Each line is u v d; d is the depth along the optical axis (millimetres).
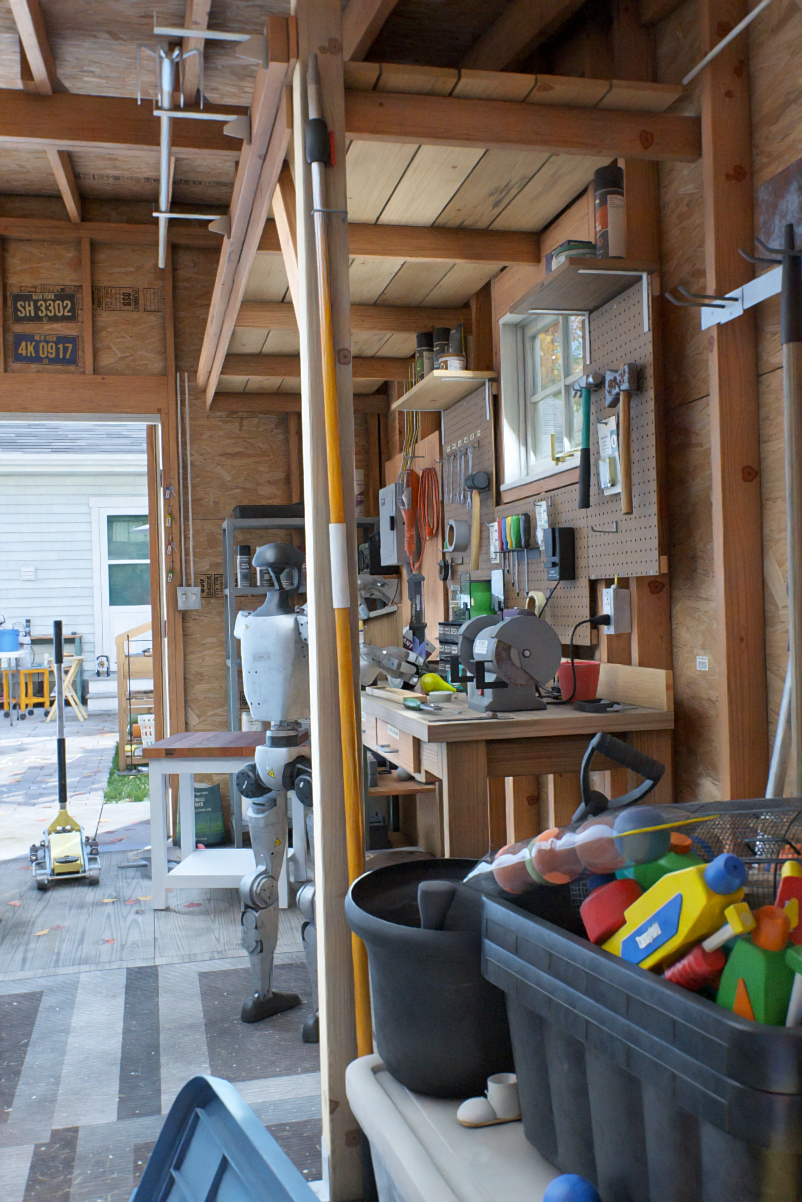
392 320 3876
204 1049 2860
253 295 3694
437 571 4279
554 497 3012
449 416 4027
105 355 5354
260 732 4592
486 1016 1788
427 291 3705
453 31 3034
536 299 2625
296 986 3309
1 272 5188
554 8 2531
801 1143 1109
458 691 3046
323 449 2118
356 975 2092
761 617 2201
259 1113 2491
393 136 2251
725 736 2194
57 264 5306
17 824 5971
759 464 2203
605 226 2421
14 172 4794
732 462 2189
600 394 2689
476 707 2537
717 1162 1212
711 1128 1216
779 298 2123
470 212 2959
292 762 2952
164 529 5325
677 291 2526
